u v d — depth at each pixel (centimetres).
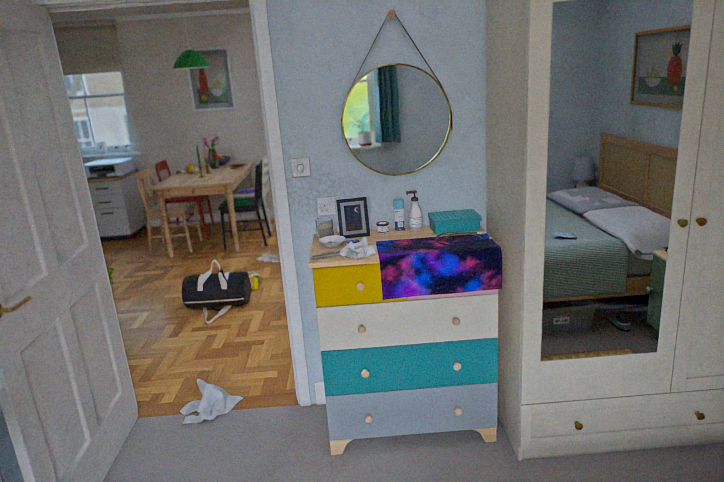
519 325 216.4
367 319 224.4
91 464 229.0
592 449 234.7
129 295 455.6
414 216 246.4
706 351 219.7
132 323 400.3
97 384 243.3
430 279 217.0
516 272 215.0
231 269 502.0
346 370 231.0
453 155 249.7
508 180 216.5
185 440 263.2
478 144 248.7
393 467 235.4
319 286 219.2
